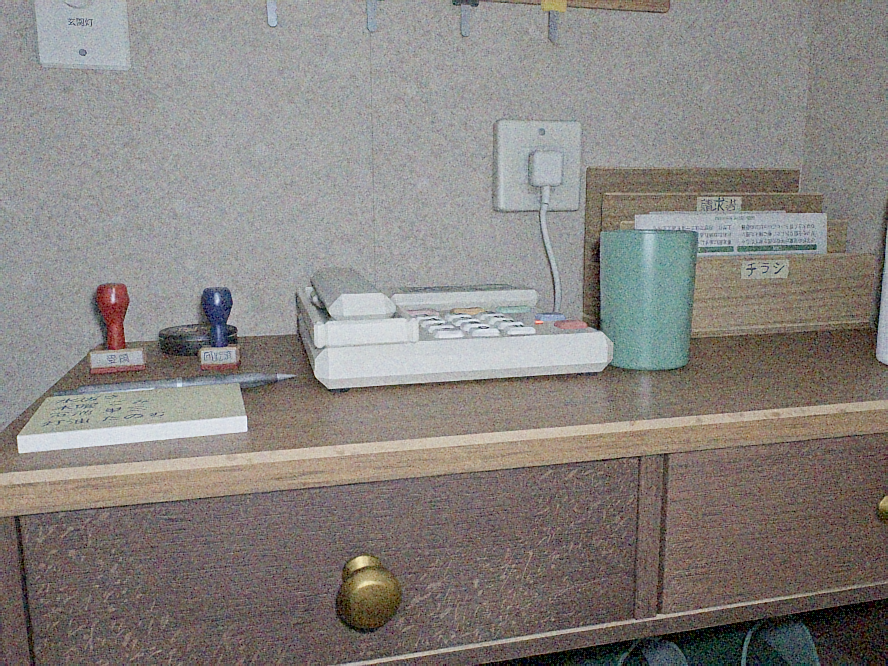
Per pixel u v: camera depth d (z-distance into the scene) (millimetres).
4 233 619
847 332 673
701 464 428
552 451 390
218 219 659
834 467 453
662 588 437
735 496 438
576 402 441
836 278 676
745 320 658
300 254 681
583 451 394
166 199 646
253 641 378
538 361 487
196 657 372
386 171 689
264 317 682
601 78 726
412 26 674
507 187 695
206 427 380
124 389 450
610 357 505
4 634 347
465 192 710
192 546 363
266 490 358
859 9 713
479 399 449
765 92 773
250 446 364
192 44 631
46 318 637
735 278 648
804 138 792
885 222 695
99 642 359
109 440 366
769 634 721
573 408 428
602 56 723
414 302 600
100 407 401
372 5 633
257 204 665
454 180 706
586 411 422
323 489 375
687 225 664
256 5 639
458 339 480
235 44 640
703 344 619
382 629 395
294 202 673
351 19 660
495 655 419
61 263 633
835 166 751
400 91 680
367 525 383
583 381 493
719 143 769
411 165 694
